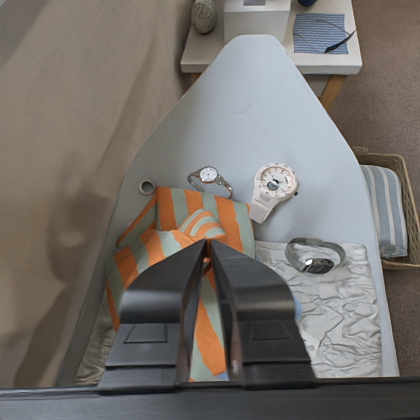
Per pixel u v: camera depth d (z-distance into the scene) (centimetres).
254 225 30.0
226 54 44.7
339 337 24.1
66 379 24.6
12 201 23.2
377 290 25.7
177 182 33.6
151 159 35.7
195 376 20.0
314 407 5.0
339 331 24.3
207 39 68.4
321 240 26.8
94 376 24.4
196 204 30.0
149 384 5.4
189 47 67.5
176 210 29.8
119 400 5.1
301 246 28.2
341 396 5.2
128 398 5.2
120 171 43.3
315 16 68.3
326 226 29.1
